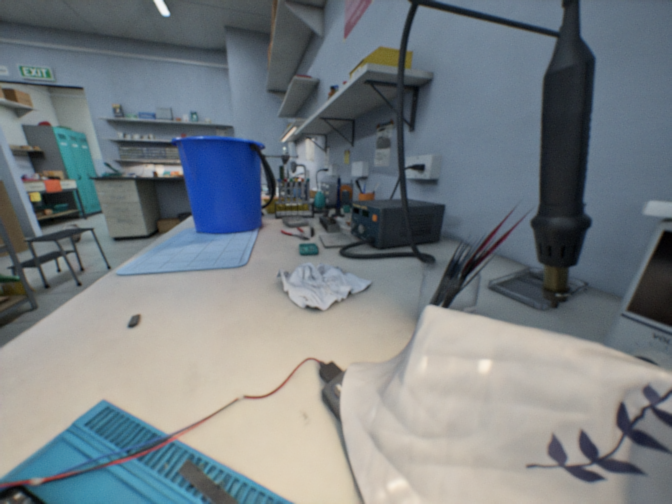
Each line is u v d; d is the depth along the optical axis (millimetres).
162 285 375
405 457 134
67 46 2917
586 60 175
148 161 3382
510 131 474
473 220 571
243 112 3123
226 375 209
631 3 315
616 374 105
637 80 315
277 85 2802
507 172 486
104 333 263
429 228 578
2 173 3102
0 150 3034
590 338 257
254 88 3080
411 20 319
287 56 2099
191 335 260
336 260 482
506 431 123
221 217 653
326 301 314
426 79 662
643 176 316
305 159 2351
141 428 163
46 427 166
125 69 3149
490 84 506
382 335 261
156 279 396
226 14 2607
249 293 350
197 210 658
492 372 133
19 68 2846
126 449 149
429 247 566
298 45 1916
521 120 453
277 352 236
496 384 130
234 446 155
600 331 268
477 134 544
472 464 128
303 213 1030
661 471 98
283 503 126
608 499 106
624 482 105
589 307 315
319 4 1447
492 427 126
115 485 134
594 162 361
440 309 177
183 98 3418
